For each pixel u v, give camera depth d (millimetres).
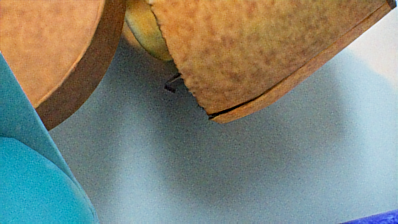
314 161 237
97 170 208
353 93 250
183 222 214
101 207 206
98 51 173
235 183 224
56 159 51
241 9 184
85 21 167
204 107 197
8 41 168
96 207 205
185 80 190
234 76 190
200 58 187
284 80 197
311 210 231
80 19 168
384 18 265
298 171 233
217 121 202
